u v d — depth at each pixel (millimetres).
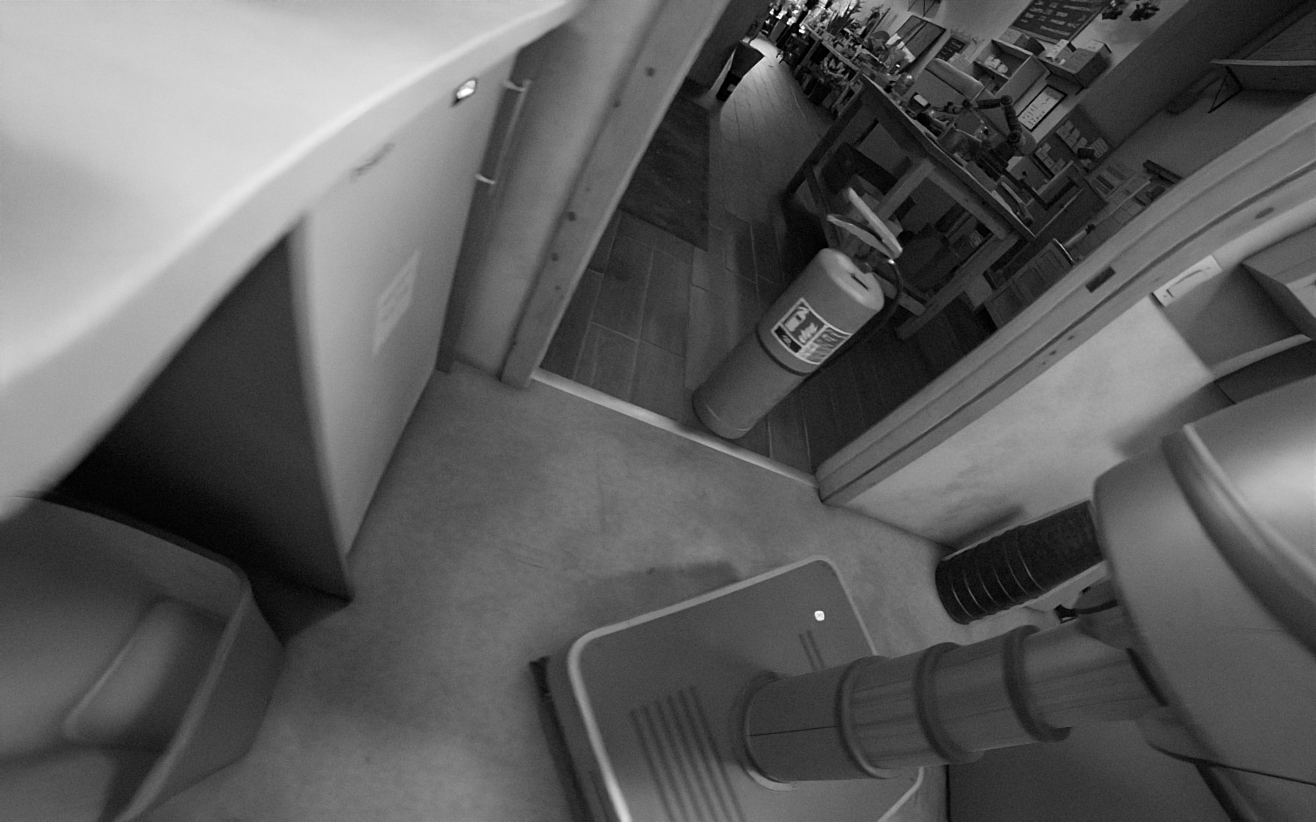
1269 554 213
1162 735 309
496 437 1148
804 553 1384
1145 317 855
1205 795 704
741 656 802
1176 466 281
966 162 2313
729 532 1305
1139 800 761
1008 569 1349
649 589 1109
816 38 6683
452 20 278
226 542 677
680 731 683
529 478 1129
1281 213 645
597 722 643
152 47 144
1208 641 221
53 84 117
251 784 577
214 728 419
